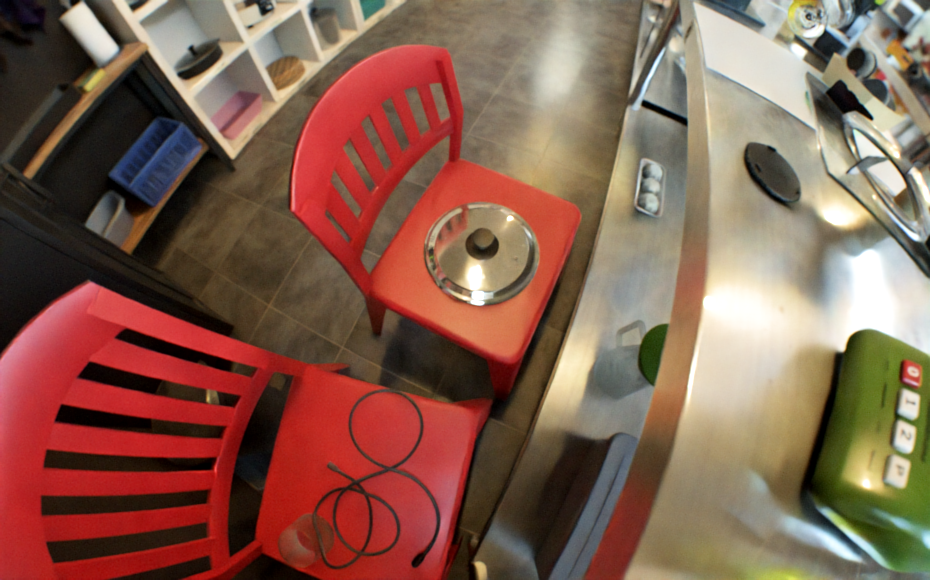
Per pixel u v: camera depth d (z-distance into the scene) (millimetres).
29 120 511
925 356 122
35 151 493
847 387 163
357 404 547
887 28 1707
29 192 435
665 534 163
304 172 381
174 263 1158
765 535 151
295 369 534
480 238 606
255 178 1306
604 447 609
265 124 1448
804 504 155
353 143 466
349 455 522
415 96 1463
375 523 476
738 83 343
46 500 240
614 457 556
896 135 1293
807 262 235
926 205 171
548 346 1008
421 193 1234
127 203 1061
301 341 1028
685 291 260
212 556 329
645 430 232
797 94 348
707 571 148
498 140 1333
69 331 188
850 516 112
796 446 174
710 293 226
